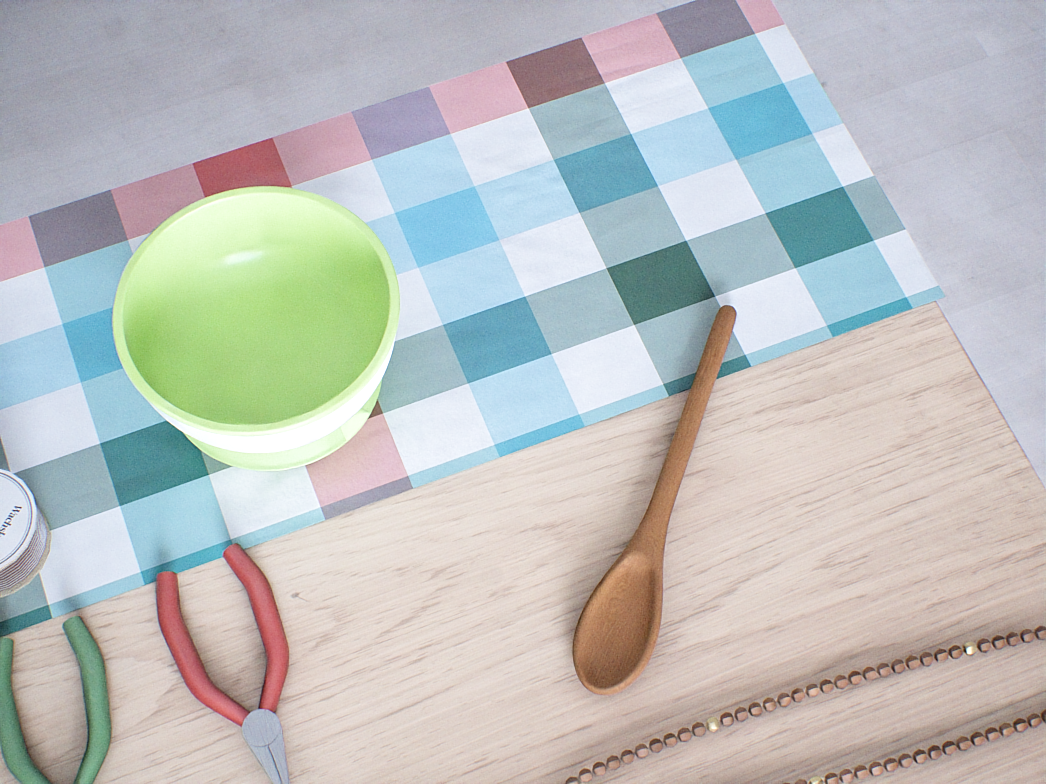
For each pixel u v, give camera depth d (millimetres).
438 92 1037
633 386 946
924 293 969
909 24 2140
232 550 895
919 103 2086
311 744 860
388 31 2148
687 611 888
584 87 1037
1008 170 2041
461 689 871
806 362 952
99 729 853
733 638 881
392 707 868
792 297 969
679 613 888
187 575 901
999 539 903
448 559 903
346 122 1028
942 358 951
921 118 2076
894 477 920
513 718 864
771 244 985
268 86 2113
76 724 866
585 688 871
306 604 893
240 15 2163
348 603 893
